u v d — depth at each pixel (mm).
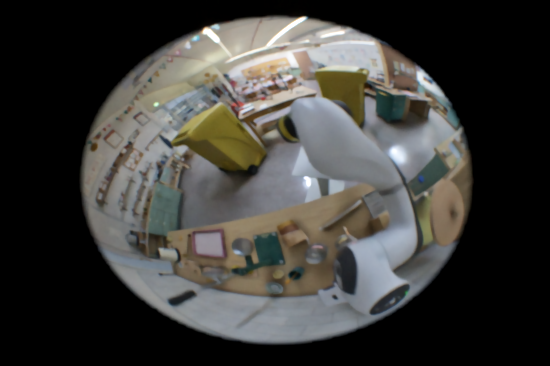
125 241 840
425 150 1051
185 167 3508
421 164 1039
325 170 178
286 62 5309
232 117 1425
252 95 3050
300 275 411
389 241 116
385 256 98
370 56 836
